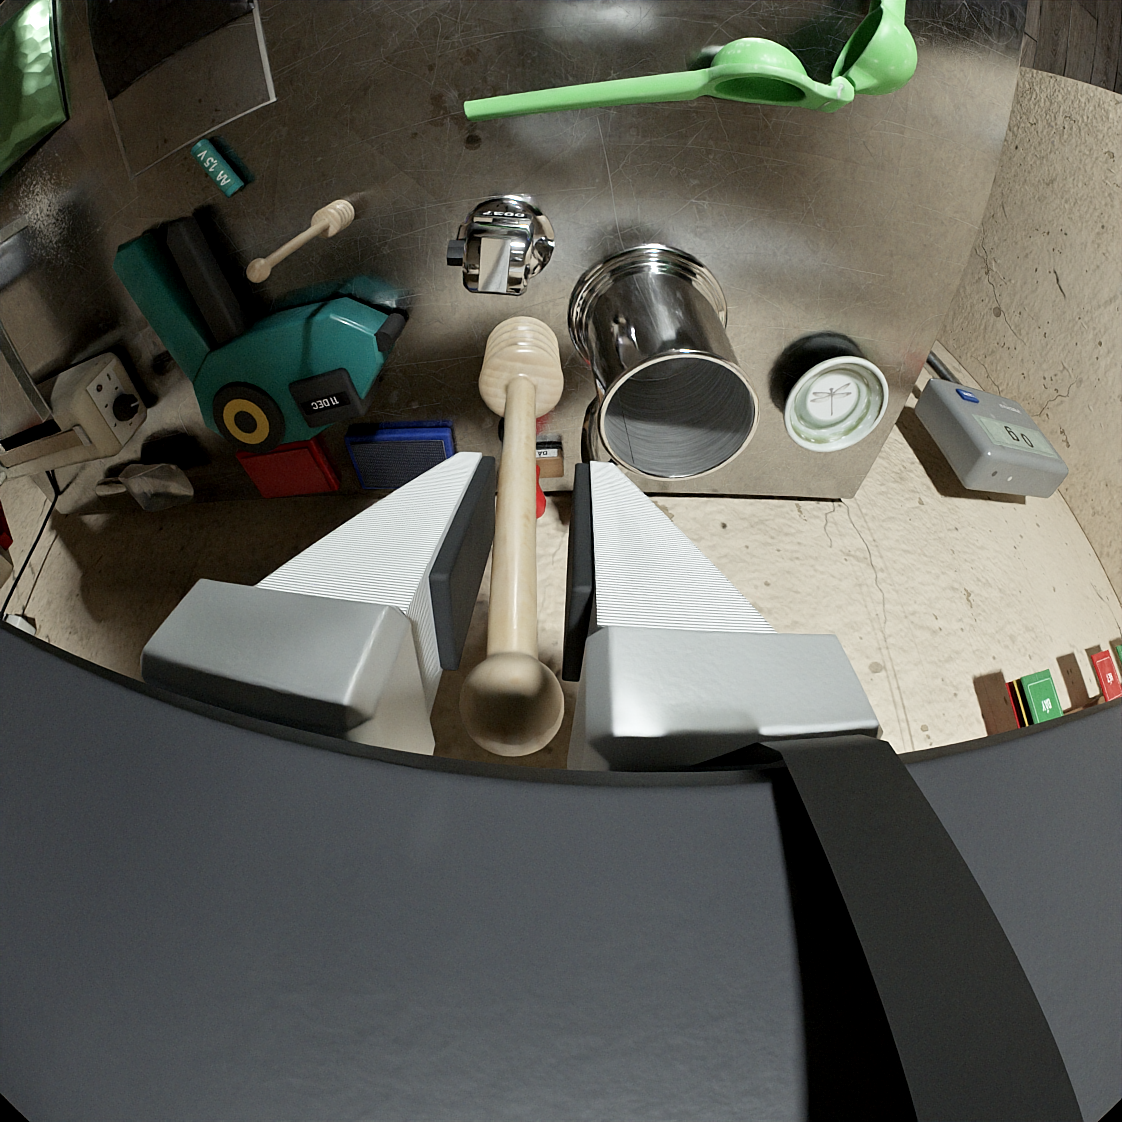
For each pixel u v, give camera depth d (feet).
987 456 1.241
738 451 0.792
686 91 0.496
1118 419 1.139
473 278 0.744
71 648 1.114
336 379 0.934
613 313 0.794
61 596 1.250
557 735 1.075
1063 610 1.207
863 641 1.200
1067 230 1.100
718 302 0.912
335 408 0.993
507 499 0.245
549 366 0.345
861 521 1.478
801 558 1.383
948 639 1.182
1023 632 1.169
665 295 0.760
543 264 0.865
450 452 1.273
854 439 1.145
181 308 0.768
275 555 1.390
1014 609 1.230
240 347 0.852
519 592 0.203
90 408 0.812
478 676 0.167
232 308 0.818
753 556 1.388
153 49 0.278
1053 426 1.636
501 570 0.212
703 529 1.451
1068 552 1.390
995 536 1.444
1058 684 1.025
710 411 0.906
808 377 0.996
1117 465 1.190
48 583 1.285
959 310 2.271
